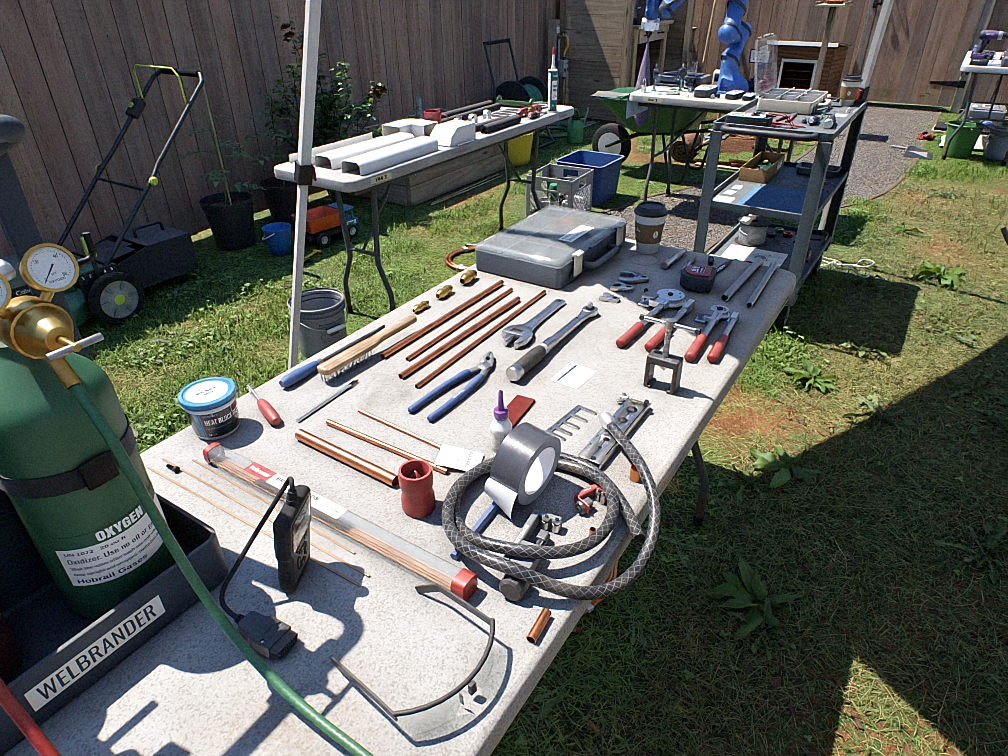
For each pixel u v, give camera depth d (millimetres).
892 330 2977
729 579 1761
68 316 623
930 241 3937
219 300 3351
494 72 6188
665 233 4117
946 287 3376
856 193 4788
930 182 4995
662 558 1845
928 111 7410
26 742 681
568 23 6720
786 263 3146
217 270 3688
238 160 4198
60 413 660
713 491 2088
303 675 743
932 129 6502
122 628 745
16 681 658
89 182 3493
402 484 927
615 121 7104
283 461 1068
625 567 1828
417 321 1487
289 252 3873
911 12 7083
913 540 1892
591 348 1372
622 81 6687
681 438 1107
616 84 6734
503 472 923
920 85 7326
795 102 2904
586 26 6635
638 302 1557
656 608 1709
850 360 2766
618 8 6389
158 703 716
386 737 681
